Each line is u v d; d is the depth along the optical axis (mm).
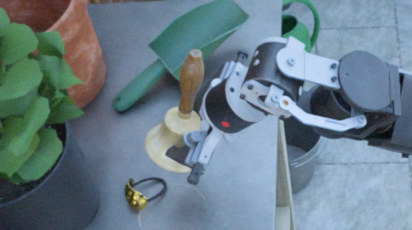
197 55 582
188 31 868
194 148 600
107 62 900
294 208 1736
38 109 546
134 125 839
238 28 840
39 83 569
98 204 781
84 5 766
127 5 956
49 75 582
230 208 765
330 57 2000
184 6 945
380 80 540
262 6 934
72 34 747
